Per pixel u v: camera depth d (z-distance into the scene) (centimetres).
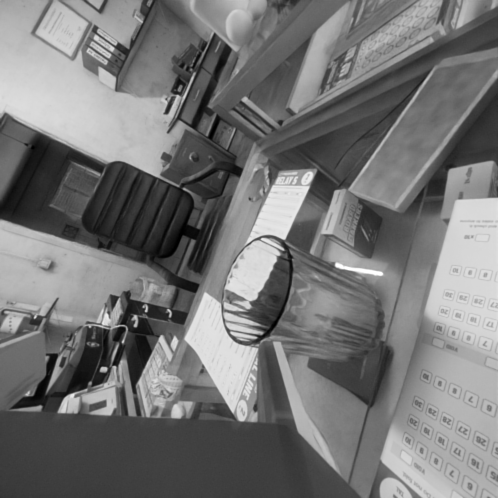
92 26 246.8
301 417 5.3
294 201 30.6
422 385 13.7
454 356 13.1
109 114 258.8
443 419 12.5
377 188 20.3
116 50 233.5
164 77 284.8
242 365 27.1
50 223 522.6
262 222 35.0
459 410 12.2
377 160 21.4
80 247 251.7
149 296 258.2
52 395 85.7
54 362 107.6
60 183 528.8
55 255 242.4
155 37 277.3
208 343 34.7
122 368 78.4
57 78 235.2
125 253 548.2
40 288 237.9
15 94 220.7
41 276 237.8
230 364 28.9
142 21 251.5
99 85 252.8
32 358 9.5
